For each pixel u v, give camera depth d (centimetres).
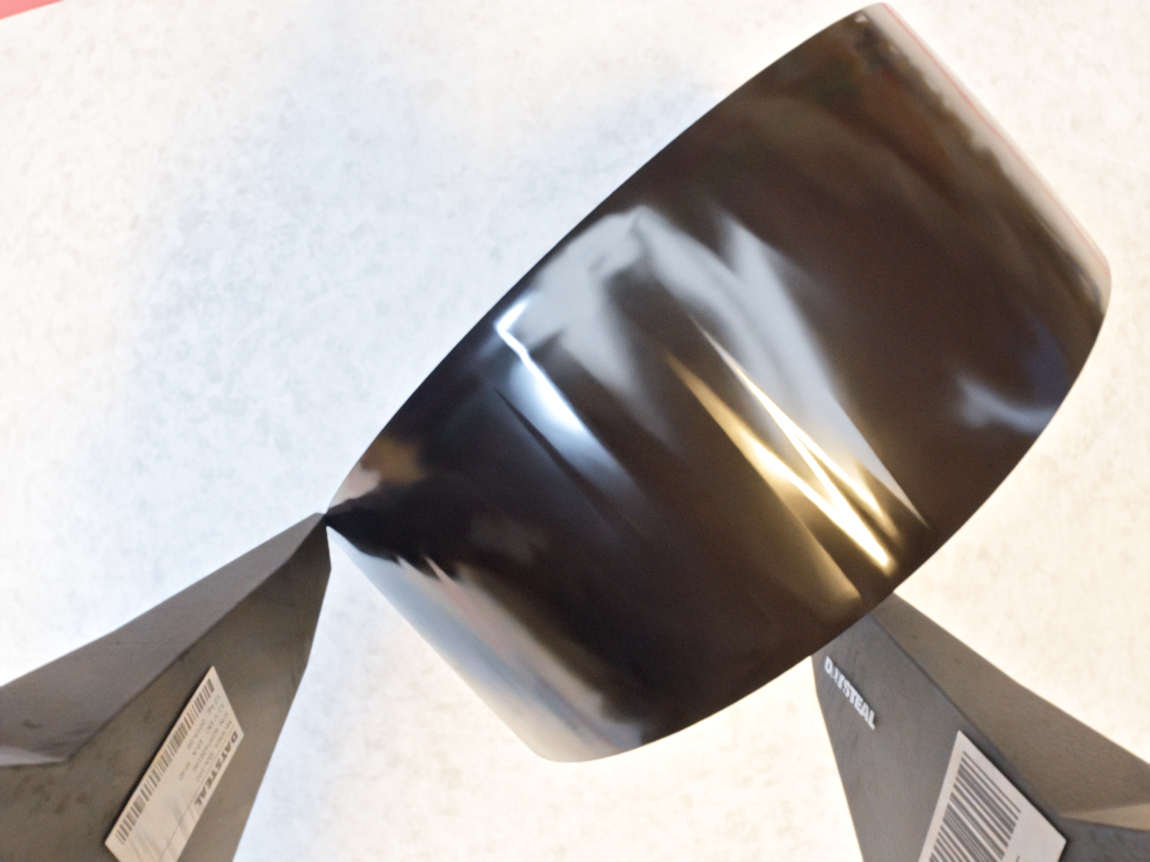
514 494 8.0
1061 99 21.0
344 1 20.1
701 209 7.2
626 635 8.1
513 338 7.5
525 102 20.2
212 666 7.5
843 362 7.2
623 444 7.5
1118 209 21.0
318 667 19.5
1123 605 20.6
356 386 19.8
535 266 7.3
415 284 19.9
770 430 7.2
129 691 6.3
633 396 7.4
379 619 19.6
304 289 19.8
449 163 20.1
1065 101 21.0
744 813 19.9
